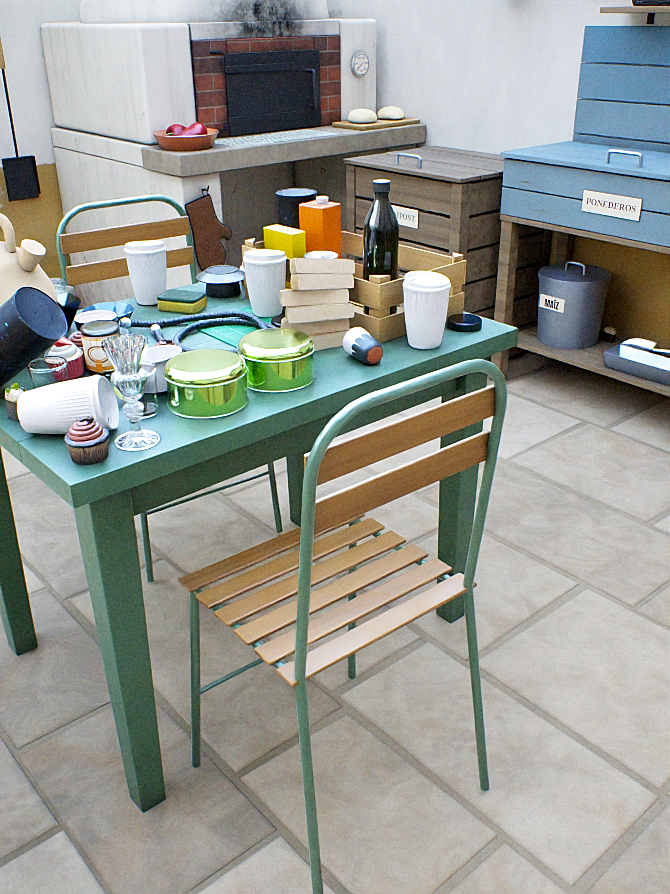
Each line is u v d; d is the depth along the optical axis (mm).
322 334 1694
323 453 1084
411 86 3883
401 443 1199
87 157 3704
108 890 1494
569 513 2574
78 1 3801
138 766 1577
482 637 2075
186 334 1790
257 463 1537
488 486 1372
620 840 1572
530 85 3420
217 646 2058
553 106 3371
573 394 3357
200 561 2372
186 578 1518
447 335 1767
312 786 1352
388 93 4001
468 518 2004
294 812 1630
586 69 3195
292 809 1636
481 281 3357
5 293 1530
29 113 3828
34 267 1557
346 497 1180
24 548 2438
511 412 3215
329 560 1562
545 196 3025
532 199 3070
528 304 3608
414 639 2073
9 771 1724
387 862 1532
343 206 4142
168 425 1400
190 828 1601
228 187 4131
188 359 1454
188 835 1587
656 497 2652
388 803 1645
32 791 1680
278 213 2102
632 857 1536
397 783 1688
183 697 1907
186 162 3145
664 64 2972
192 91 3369
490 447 1335
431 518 2557
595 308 3230
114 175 3570
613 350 3140
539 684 1930
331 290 1680
